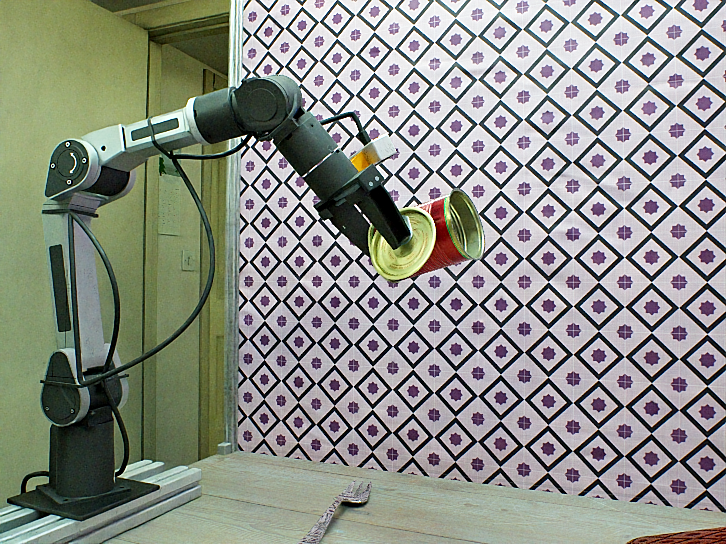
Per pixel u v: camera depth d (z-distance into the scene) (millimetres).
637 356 879
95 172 740
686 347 853
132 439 2077
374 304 1048
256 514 828
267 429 1127
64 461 740
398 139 1038
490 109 976
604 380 896
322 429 1081
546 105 940
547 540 744
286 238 1121
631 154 889
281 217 1127
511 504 870
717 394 835
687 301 854
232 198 1148
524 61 956
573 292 917
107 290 1984
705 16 853
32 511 716
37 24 1740
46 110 1772
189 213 2667
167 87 2530
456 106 998
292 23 1129
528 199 948
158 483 828
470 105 989
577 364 912
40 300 1753
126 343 2058
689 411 849
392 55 1046
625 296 888
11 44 1665
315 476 998
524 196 951
